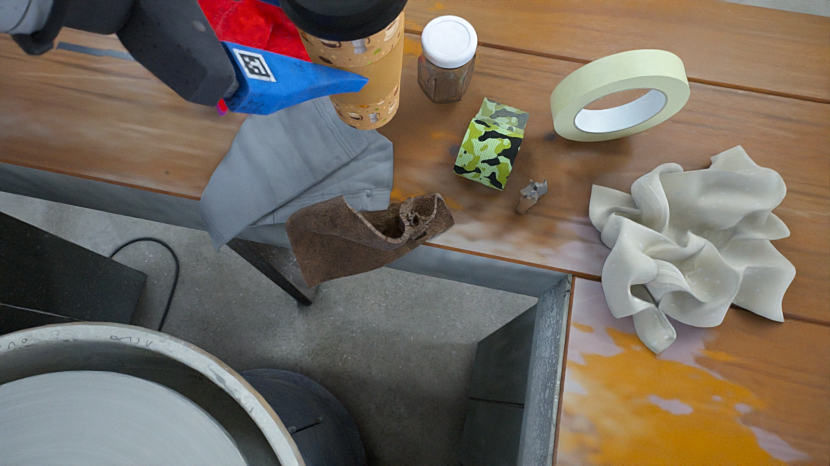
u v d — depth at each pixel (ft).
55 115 1.750
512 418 2.146
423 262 1.851
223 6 1.872
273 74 0.894
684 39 1.865
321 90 1.038
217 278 3.987
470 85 1.803
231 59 0.844
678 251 1.510
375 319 3.907
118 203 1.925
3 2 0.625
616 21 1.888
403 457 3.628
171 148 1.720
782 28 1.881
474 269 1.799
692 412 1.494
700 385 1.516
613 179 1.706
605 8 1.904
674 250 1.507
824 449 1.472
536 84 1.806
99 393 1.588
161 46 0.760
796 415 1.497
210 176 1.692
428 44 1.543
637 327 1.554
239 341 3.850
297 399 2.875
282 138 1.718
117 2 0.731
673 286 1.449
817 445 1.475
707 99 1.794
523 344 2.199
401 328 3.889
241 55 0.856
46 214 4.125
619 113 1.688
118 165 1.700
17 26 0.667
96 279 3.405
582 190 1.693
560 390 1.515
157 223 4.112
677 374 1.524
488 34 1.865
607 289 1.546
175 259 4.005
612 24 1.884
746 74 1.825
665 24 1.883
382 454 3.632
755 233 1.597
